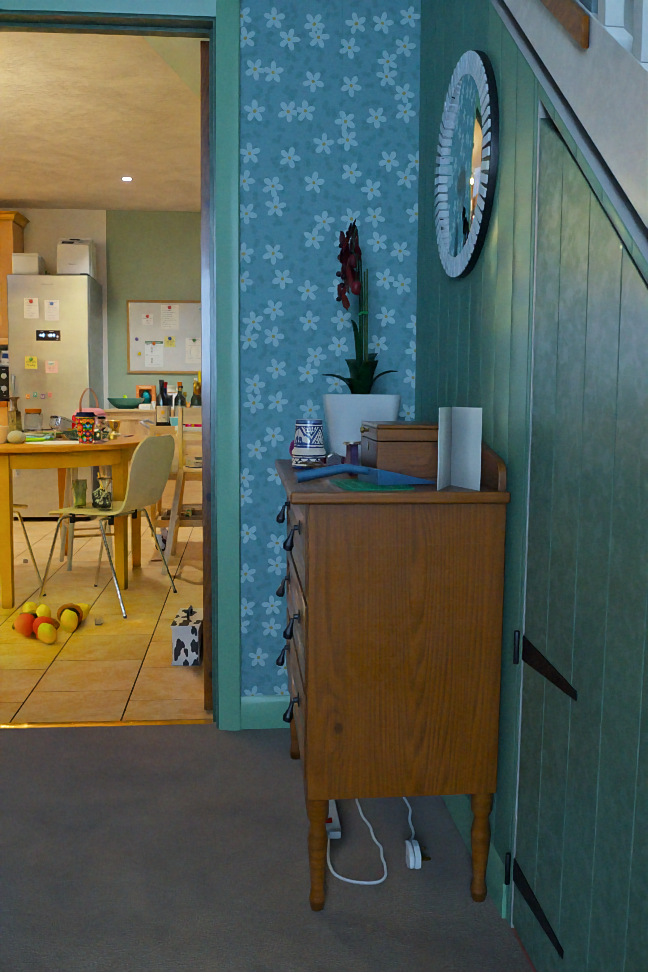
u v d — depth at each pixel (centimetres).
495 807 165.9
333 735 156.5
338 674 155.4
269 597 246.8
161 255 694.1
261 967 144.6
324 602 153.7
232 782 215.0
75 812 198.2
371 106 234.7
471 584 155.9
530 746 146.0
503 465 155.4
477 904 163.3
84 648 326.6
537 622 142.7
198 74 303.0
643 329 104.2
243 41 229.7
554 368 134.6
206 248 247.1
